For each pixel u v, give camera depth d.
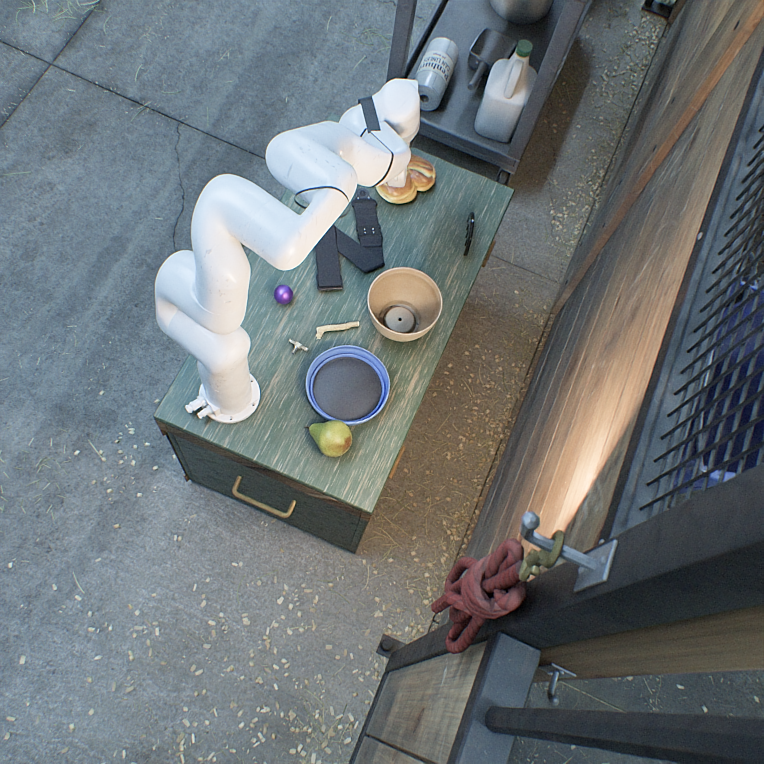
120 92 2.574
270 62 2.685
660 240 1.374
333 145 1.222
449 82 2.487
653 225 1.503
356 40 2.759
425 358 1.722
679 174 1.476
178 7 2.728
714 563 0.422
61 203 2.401
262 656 1.978
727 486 0.434
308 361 1.691
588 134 2.708
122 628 1.971
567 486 1.248
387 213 1.853
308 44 2.731
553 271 2.490
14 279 2.293
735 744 0.355
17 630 1.949
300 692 1.956
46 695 1.903
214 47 2.683
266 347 1.693
